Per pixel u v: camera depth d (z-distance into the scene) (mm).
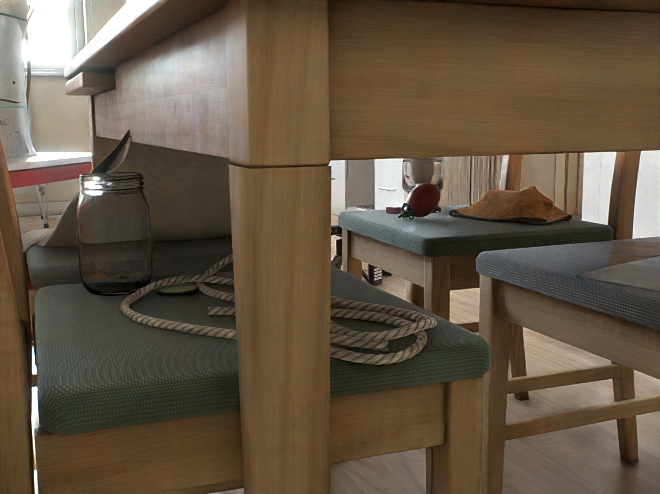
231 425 625
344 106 539
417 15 550
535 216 1398
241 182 527
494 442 1177
